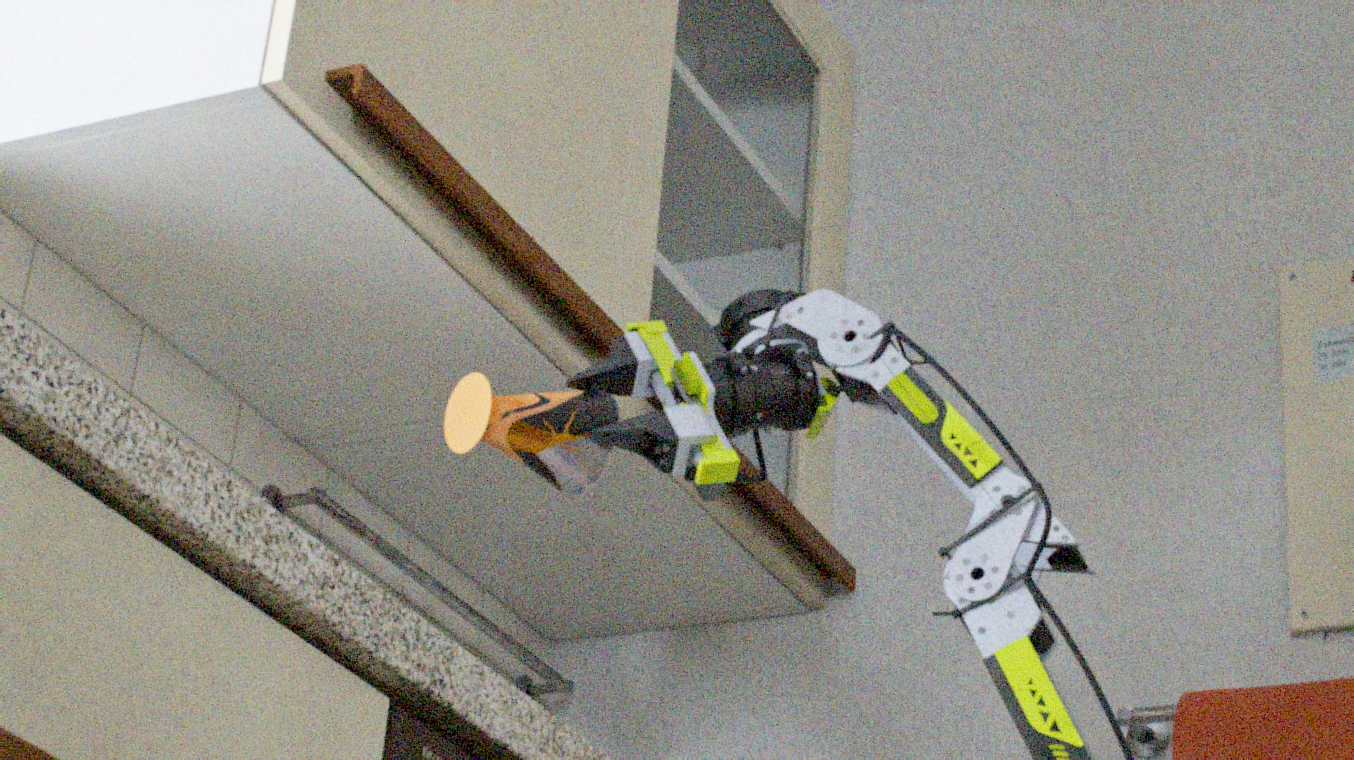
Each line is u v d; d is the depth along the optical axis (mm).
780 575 2697
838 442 2854
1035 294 2829
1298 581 2536
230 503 1354
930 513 2763
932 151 2976
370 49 2084
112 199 2131
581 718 2837
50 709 1235
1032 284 2837
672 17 2622
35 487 1248
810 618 2769
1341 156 2742
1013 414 2774
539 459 2129
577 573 2726
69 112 2047
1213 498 2628
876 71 3064
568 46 2403
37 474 1251
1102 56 2933
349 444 2498
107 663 1278
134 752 1287
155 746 1302
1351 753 2354
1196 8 2907
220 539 1341
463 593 2742
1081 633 2624
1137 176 2841
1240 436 2646
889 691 2689
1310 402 2616
